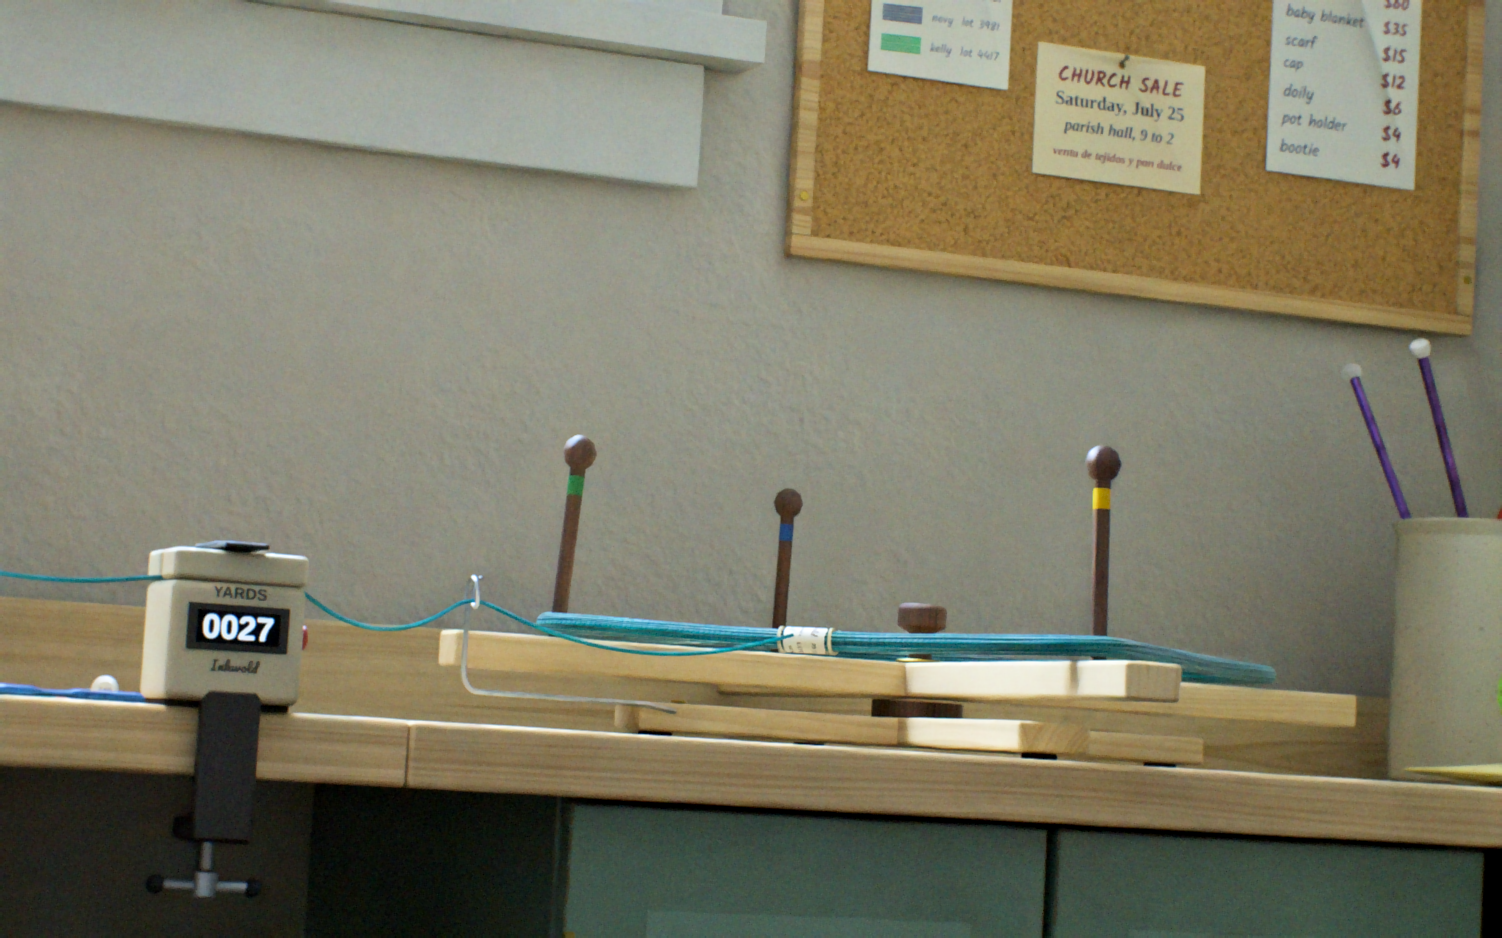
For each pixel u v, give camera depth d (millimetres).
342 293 2430
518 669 2058
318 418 2418
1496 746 2490
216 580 1748
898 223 2587
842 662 2137
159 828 2327
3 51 2332
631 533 2501
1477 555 2503
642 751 1838
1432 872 2049
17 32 2337
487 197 2476
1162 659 2008
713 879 1875
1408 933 2040
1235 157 2701
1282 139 2716
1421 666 2517
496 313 2473
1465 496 2775
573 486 2093
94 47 2356
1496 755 2489
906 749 2532
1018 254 2623
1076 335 2650
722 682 2107
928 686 2118
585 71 2492
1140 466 2664
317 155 2430
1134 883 1973
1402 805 2015
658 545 2509
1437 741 2500
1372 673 2731
